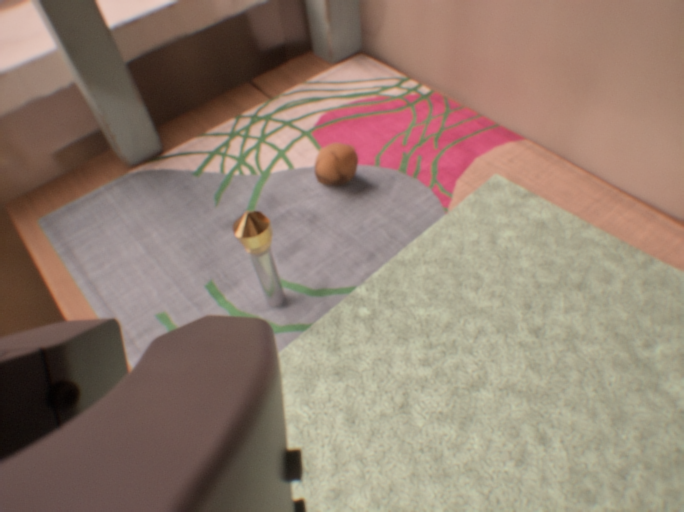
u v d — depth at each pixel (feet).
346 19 1.610
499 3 1.214
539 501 0.789
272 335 0.385
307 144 1.419
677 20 0.938
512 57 1.268
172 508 0.183
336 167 1.223
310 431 0.892
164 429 0.227
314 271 1.130
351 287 1.093
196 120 1.547
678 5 0.924
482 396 0.903
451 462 0.838
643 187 1.177
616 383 0.896
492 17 1.251
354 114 1.487
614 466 0.810
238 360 0.302
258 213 0.929
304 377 0.957
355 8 1.608
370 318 1.025
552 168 1.268
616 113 1.130
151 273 1.173
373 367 0.956
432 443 0.860
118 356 0.436
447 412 0.891
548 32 1.154
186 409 0.242
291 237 1.203
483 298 1.030
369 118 1.468
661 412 0.857
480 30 1.301
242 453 0.225
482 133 1.378
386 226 1.195
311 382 0.949
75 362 0.368
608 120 1.155
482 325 0.992
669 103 1.029
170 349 0.324
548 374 0.918
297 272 1.133
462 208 1.194
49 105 1.698
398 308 1.033
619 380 0.899
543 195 1.213
